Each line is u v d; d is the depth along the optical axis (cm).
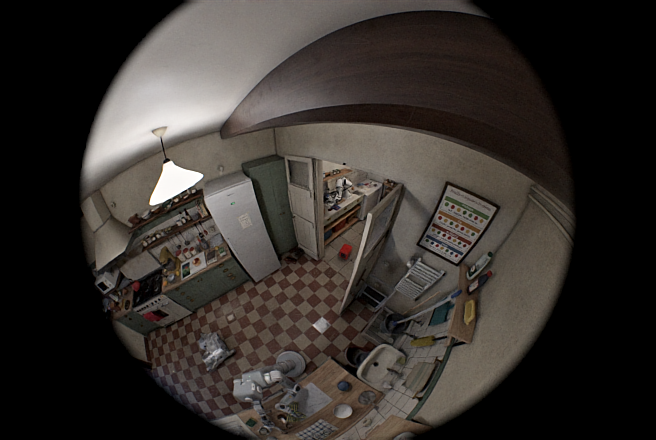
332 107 14.1
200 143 118.8
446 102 6.2
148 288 56.4
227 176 159.3
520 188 26.6
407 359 55.8
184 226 119.5
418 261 93.7
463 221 63.8
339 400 31.2
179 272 107.6
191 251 135.3
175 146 92.7
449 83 5.1
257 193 174.7
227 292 173.9
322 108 15.1
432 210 80.4
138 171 57.3
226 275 160.4
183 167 111.6
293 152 177.1
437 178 70.6
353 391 38.2
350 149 112.6
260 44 8.7
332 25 6.7
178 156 100.9
